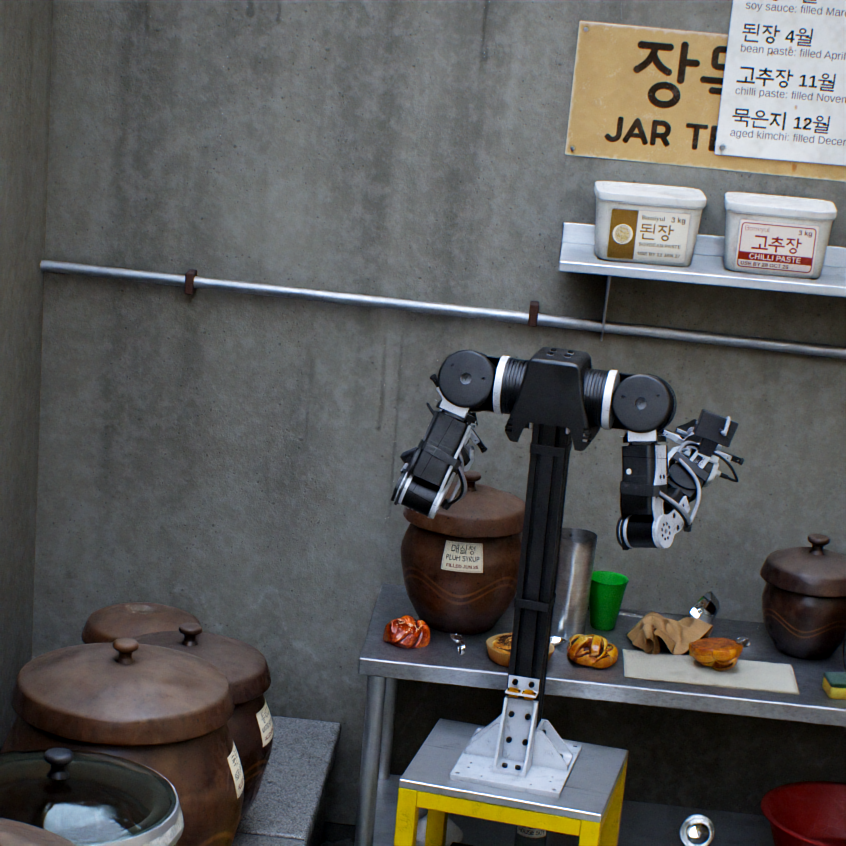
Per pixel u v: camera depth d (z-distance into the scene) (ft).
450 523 14.418
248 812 14.447
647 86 14.663
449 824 15.034
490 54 14.721
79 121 15.146
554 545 13.223
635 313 15.107
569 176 14.893
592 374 12.920
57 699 12.000
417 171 14.993
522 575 13.325
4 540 15.113
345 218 15.137
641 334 15.018
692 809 15.805
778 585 14.612
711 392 15.205
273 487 15.738
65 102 15.119
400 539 15.746
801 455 15.261
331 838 16.171
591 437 12.941
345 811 16.390
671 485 13.107
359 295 15.165
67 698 11.995
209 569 15.966
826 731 15.809
